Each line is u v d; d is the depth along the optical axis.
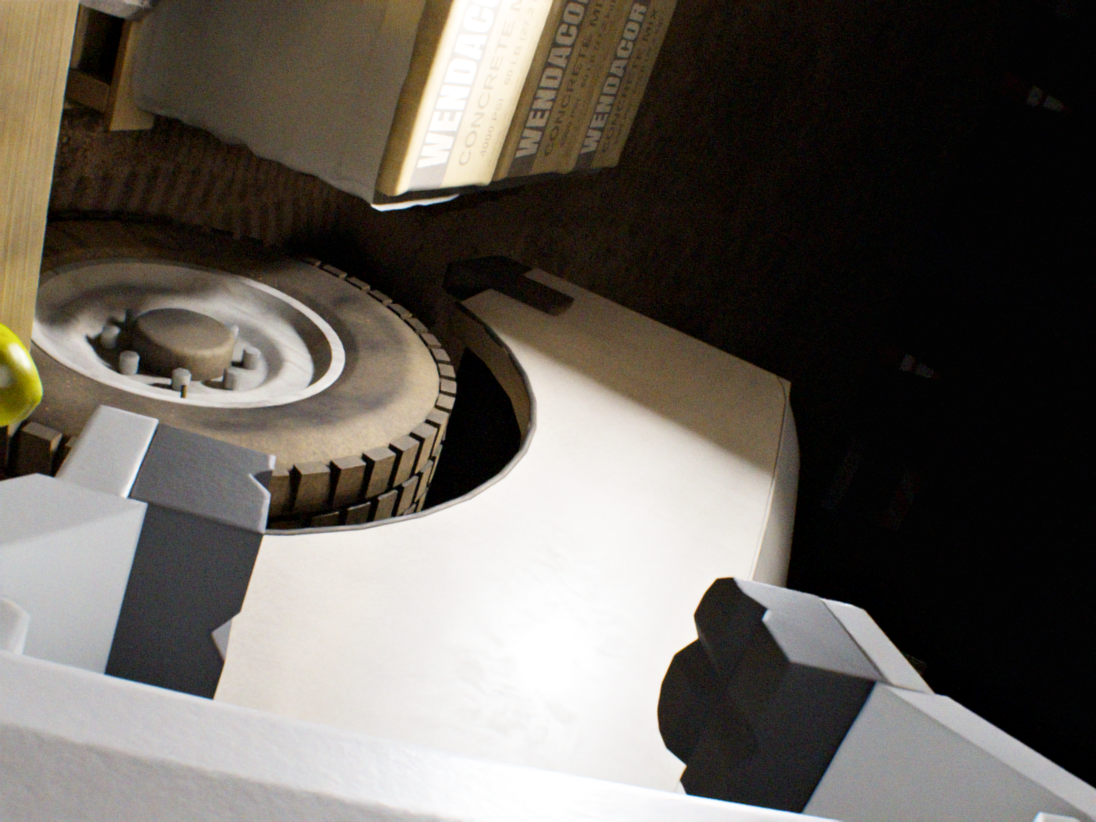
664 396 1.780
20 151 0.574
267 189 2.279
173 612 0.074
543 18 1.659
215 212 2.146
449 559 1.179
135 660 0.075
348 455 1.326
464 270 1.995
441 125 1.511
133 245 1.674
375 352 1.590
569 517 1.339
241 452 0.084
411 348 1.627
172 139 1.921
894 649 0.094
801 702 0.086
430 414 1.482
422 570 1.146
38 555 0.061
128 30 1.530
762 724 0.086
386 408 1.433
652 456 1.565
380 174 1.481
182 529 0.072
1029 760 0.080
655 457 1.565
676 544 1.360
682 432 1.673
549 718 0.998
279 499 1.251
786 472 1.730
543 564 1.228
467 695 0.992
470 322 1.838
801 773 0.089
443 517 1.251
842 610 0.098
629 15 2.013
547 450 1.481
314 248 2.581
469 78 1.522
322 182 2.474
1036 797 0.075
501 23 1.533
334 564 1.107
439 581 1.138
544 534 1.286
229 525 0.072
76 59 1.595
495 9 1.495
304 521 1.304
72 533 0.064
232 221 2.215
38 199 0.604
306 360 1.596
